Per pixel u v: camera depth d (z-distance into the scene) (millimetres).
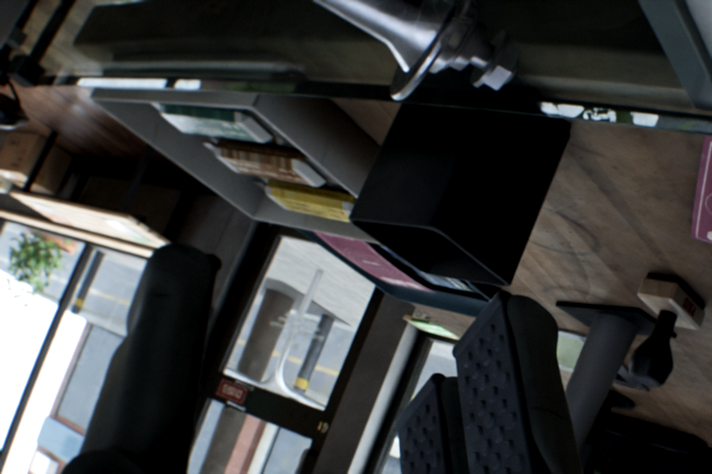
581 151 534
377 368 3864
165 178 4943
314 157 587
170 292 144
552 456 153
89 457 118
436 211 445
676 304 681
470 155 452
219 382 4316
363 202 476
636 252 663
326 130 591
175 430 130
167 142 699
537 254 750
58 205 4650
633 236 635
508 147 471
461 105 409
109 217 4392
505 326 168
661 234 613
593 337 826
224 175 760
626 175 544
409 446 188
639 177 540
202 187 4765
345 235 747
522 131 477
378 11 273
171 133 701
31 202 4893
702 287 682
